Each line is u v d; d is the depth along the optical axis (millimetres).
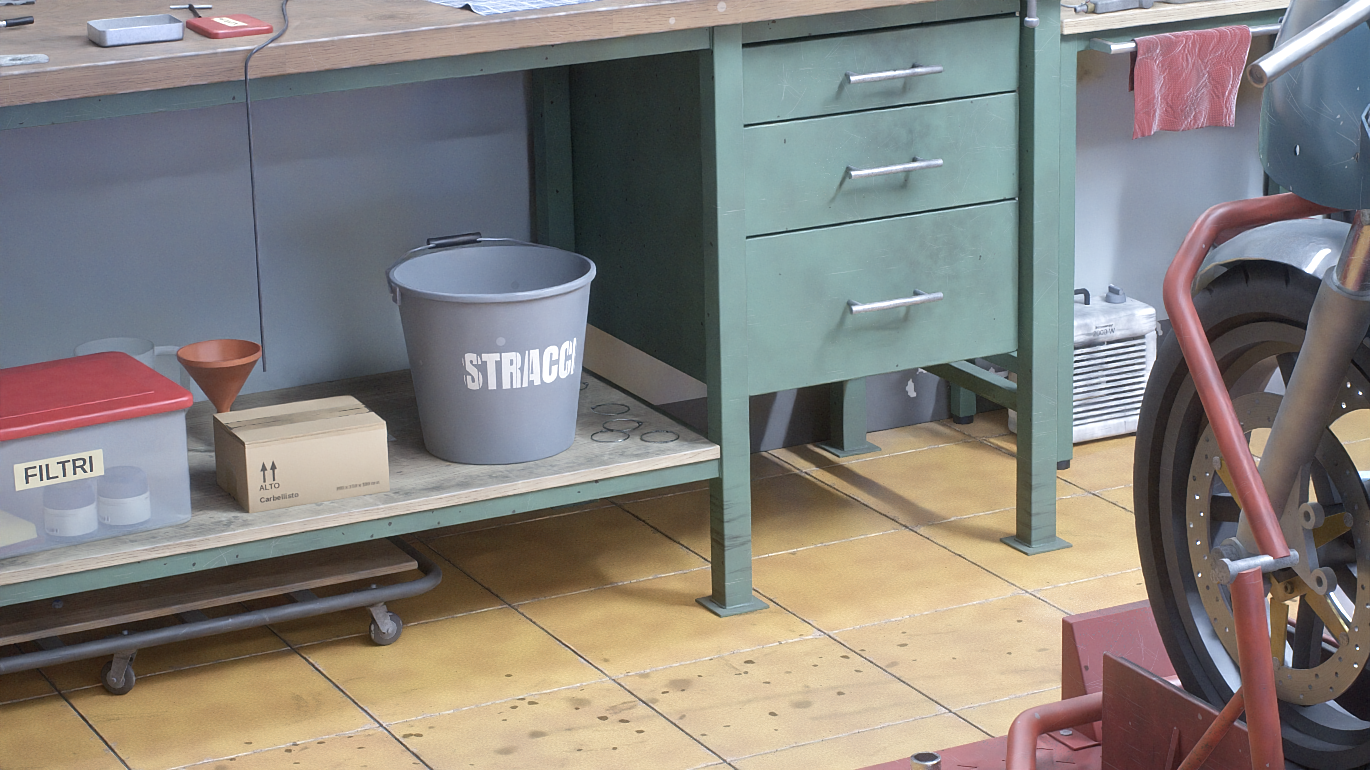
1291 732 3377
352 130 4941
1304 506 3182
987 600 4703
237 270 4910
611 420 4732
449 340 4481
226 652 4569
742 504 4646
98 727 4312
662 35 4416
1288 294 3233
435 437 4571
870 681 4405
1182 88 5108
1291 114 2962
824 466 5327
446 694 4396
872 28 4596
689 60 4624
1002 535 4973
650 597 4744
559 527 5059
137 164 4798
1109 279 5656
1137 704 3476
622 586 4793
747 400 4608
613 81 4860
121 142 4779
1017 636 4556
